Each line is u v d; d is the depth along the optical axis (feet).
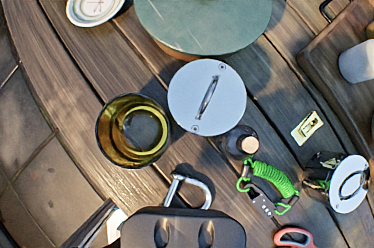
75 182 3.436
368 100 1.133
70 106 1.078
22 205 3.371
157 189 1.094
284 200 1.124
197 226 0.285
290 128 1.128
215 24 0.855
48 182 3.409
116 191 1.085
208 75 0.842
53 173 3.417
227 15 0.856
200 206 1.104
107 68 1.090
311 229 1.131
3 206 3.337
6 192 3.351
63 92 1.076
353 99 1.126
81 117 1.080
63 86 1.076
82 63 1.084
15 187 3.368
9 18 1.054
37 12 1.068
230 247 0.282
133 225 0.280
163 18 0.850
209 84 0.841
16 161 3.366
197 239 0.282
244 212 1.114
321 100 1.139
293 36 1.135
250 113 1.119
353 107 1.125
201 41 0.858
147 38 1.100
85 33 1.085
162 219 0.286
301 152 1.130
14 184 3.368
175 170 1.100
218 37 0.860
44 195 3.401
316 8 1.148
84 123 1.081
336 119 1.142
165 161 1.099
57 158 3.425
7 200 3.348
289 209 1.125
